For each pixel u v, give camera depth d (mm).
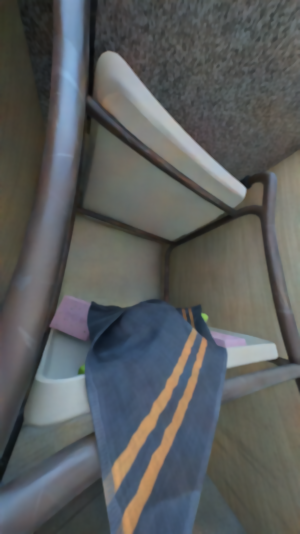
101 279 635
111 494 91
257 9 248
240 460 395
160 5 243
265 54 275
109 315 232
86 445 94
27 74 277
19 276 85
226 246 491
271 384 205
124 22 253
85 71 139
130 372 122
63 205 103
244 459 389
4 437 77
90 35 218
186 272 630
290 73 293
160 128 234
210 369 165
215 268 511
